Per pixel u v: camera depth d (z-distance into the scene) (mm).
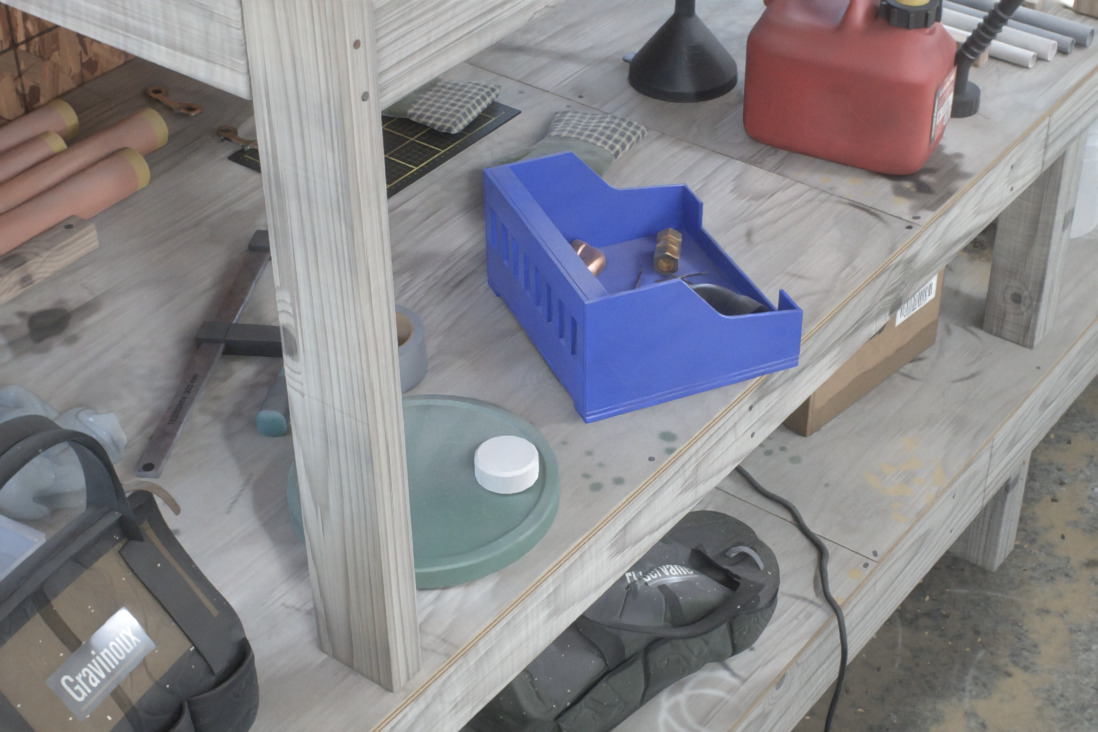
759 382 1923
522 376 1920
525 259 1914
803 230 2135
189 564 1447
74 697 1329
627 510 1786
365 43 1230
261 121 1296
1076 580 3114
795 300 2024
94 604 1369
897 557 2547
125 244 2128
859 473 2629
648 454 1818
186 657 1408
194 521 1746
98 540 1383
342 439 1427
